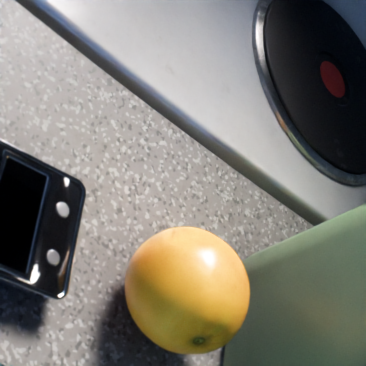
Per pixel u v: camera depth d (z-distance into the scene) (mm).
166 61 421
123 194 351
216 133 431
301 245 358
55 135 330
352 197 529
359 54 627
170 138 398
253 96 480
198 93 433
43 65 341
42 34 349
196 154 410
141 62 402
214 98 444
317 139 509
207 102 436
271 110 490
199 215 390
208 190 406
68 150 333
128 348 308
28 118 320
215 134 430
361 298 301
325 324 308
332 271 326
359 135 563
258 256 384
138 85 399
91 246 319
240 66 482
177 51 433
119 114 372
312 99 527
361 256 317
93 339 294
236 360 340
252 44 505
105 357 295
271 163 464
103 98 367
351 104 574
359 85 601
